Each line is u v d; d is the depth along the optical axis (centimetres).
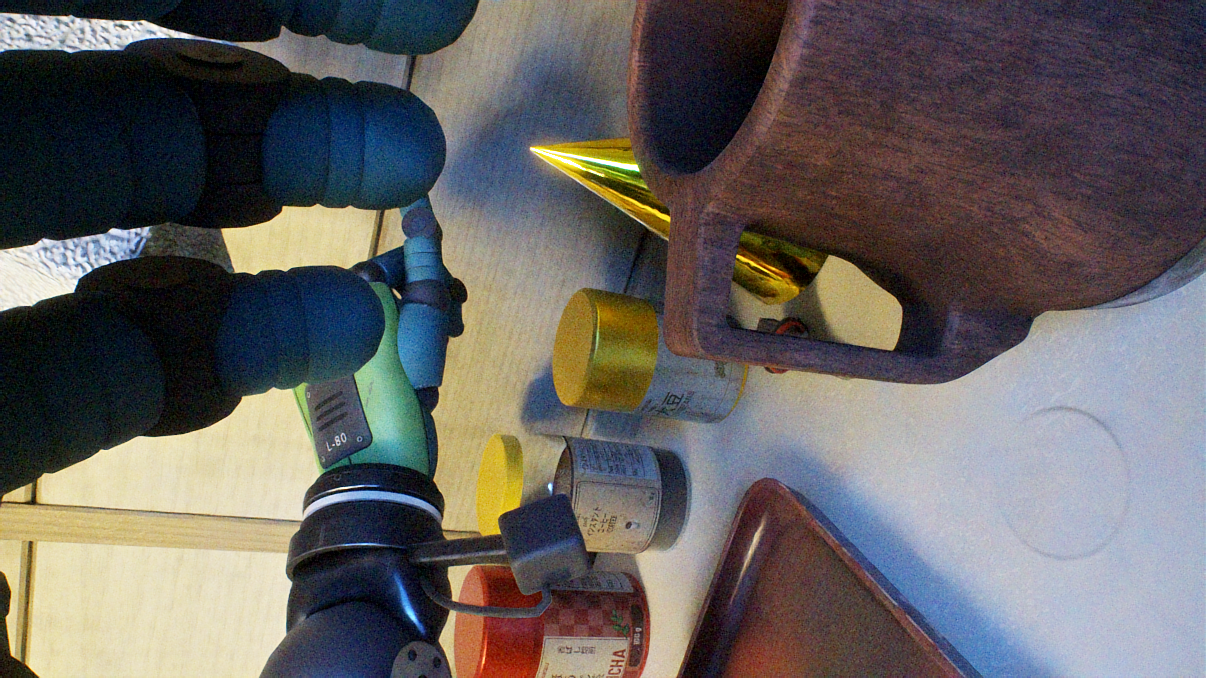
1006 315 25.6
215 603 59.8
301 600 33.1
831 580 39.7
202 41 8.4
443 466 60.8
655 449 56.3
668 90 27.2
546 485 64.1
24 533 53.2
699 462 54.1
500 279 56.2
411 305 37.2
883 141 20.2
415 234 38.4
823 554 40.5
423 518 33.9
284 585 60.8
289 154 8.1
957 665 30.4
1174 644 25.4
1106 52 20.3
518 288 56.9
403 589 31.0
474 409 59.6
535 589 27.8
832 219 22.4
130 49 7.6
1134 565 26.9
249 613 60.9
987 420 33.2
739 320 52.2
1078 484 29.1
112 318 7.6
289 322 8.7
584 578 57.8
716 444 52.5
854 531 39.4
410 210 38.6
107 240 25.6
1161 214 22.3
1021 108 20.3
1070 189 21.4
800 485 43.8
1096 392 29.0
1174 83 20.6
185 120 7.3
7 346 7.0
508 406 60.4
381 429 35.0
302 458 57.2
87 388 7.3
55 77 6.6
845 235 23.3
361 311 9.1
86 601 56.8
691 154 26.5
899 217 22.3
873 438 39.2
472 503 62.8
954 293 24.7
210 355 8.3
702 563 51.9
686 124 27.3
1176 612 25.5
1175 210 22.4
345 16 7.0
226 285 8.4
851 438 40.6
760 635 44.3
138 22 26.8
